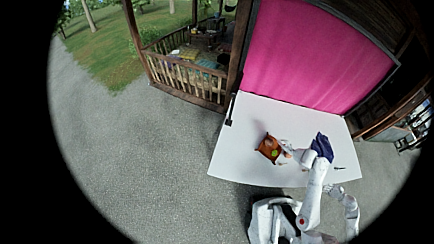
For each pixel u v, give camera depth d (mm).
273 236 379
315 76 857
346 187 875
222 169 587
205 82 1613
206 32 2392
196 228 516
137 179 705
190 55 1963
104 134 866
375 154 1248
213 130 1489
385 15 380
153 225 390
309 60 788
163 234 352
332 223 499
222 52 2285
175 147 1173
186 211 640
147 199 588
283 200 693
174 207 635
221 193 886
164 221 473
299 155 463
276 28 693
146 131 1191
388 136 1270
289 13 597
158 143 1136
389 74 541
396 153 1114
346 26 523
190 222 554
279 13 621
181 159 1083
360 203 586
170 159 1040
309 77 887
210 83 1420
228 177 553
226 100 1516
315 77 862
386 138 1343
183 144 1234
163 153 1065
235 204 808
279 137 828
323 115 1079
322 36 637
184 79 1640
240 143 749
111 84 1514
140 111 1373
